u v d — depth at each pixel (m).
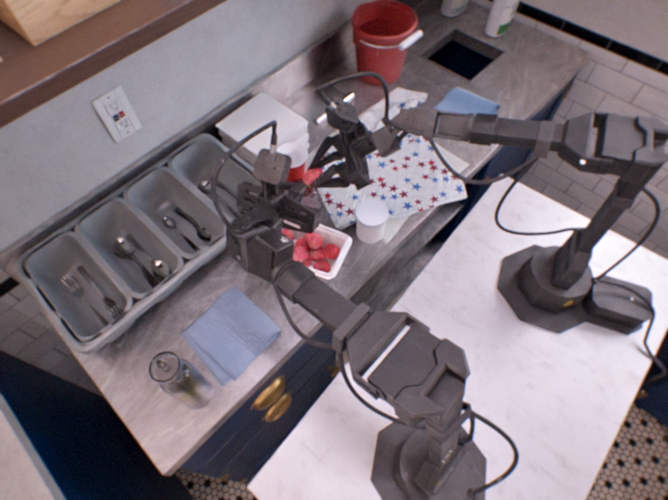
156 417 0.832
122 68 0.881
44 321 1.140
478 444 0.817
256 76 1.167
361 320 0.524
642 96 1.367
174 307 0.948
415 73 1.310
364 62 1.233
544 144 0.645
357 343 0.501
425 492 0.709
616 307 0.887
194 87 1.040
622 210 0.692
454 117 0.697
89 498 0.882
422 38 1.396
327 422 0.848
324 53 1.281
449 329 0.934
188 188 0.995
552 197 1.872
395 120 0.722
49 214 0.960
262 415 1.071
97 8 0.599
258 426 1.109
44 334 1.169
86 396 1.392
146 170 1.029
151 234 0.957
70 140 0.892
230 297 0.932
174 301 0.956
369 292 1.265
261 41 1.106
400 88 1.271
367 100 1.258
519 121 0.675
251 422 1.034
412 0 1.449
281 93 1.249
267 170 0.645
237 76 1.118
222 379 0.860
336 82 0.648
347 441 0.829
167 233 1.027
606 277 0.922
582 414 0.836
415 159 1.134
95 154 0.954
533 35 1.380
